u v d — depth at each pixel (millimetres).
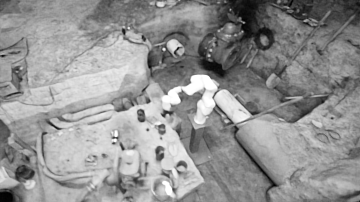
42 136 1961
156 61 4119
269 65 3683
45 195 1581
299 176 1909
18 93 2456
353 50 2585
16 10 3535
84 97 2700
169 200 1580
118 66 2622
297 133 2258
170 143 1898
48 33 3078
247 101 3510
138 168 1415
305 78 3190
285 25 3200
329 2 3195
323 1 3231
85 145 1885
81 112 2723
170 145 1875
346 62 2673
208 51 2882
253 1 3632
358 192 1435
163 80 3858
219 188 2546
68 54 2755
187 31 3938
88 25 3217
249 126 2480
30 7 3606
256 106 3181
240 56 4146
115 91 2814
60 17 3421
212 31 3955
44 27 3190
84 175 1538
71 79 2470
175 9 3550
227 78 3900
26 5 3611
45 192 1595
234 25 2551
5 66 2363
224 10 3656
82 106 2757
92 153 1815
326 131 2294
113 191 1537
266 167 2340
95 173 1541
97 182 1411
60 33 3055
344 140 2219
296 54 3157
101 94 2767
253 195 2492
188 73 3991
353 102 2337
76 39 2972
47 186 1618
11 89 2305
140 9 3484
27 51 2728
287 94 3529
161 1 3361
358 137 2175
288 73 3409
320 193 1697
